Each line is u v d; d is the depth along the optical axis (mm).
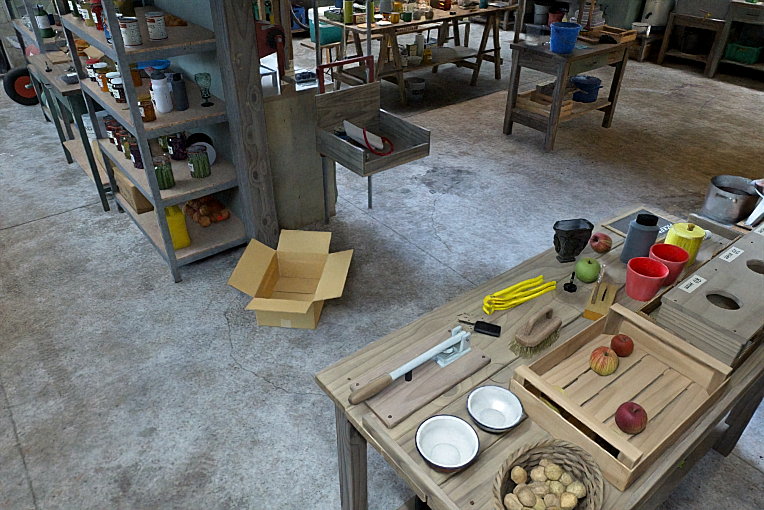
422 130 3054
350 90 3096
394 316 2743
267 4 7359
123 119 2611
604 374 1309
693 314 1306
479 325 1462
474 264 3126
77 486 1957
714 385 1254
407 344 1423
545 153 4437
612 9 6897
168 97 2647
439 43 6180
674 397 1271
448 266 3107
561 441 1073
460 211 3635
